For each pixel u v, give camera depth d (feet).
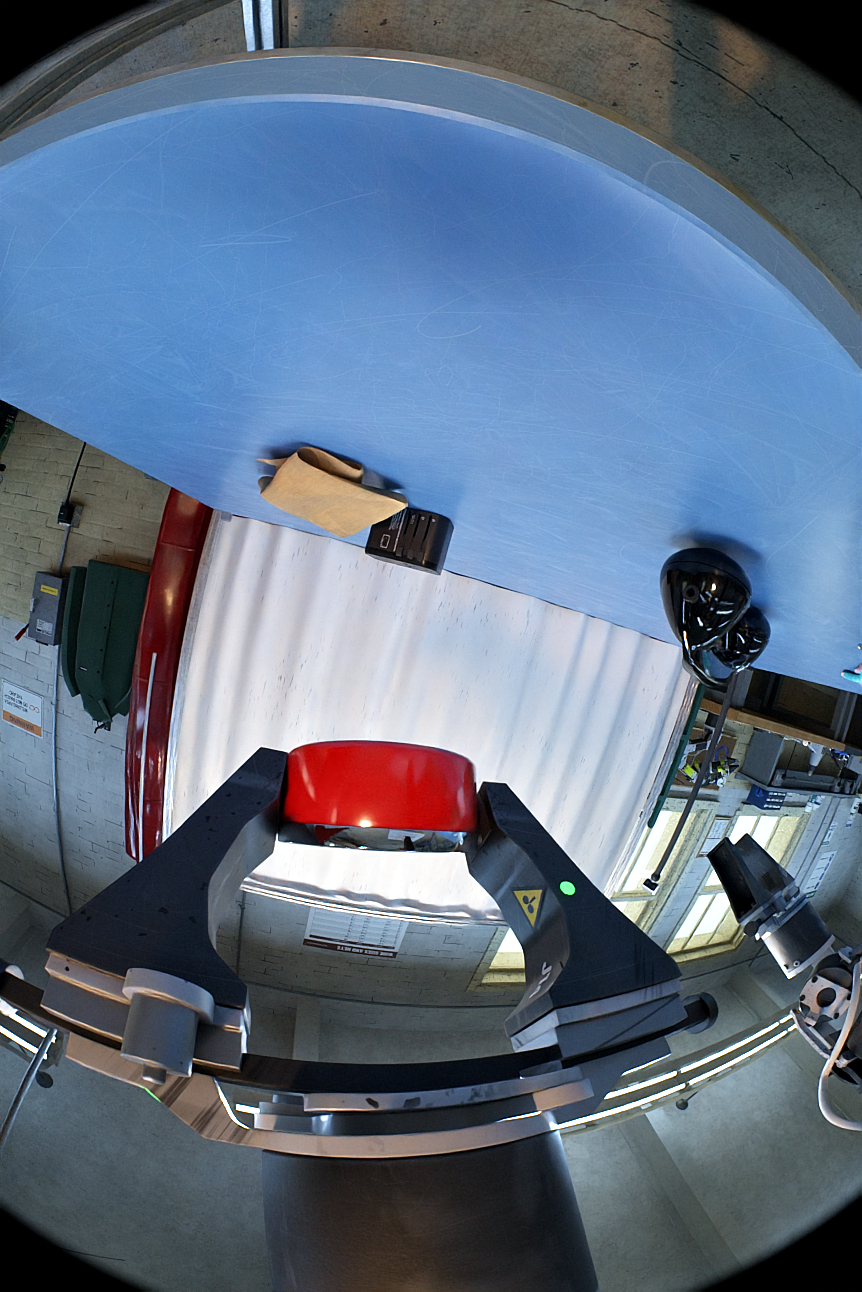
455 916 3.453
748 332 0.213
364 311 0.360
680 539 0.786
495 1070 0.197
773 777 6.896
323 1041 6.673
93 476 5.248
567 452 0.591
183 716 2.971
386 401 0.584
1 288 0.228
